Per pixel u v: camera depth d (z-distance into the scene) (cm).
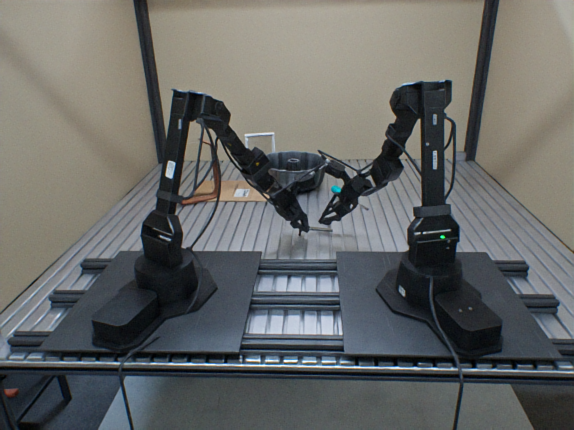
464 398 151.0
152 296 89.2
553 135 129.3
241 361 85.1
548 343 81.9
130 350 83.0
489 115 176.6
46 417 176.5
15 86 106.1
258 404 150.7
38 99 114.7
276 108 192.0
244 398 153.2
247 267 109.0
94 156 143.2
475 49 178.6
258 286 109.5
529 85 143.8
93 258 116.4
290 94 189.4
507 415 144.4
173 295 94.0
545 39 134.0
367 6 174.3
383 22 176.3
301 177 121.5
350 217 145.8
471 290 96.2
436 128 86.8
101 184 147.8
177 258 94.2
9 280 103.8
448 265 91.9
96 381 193.0
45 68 117.8
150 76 186.4
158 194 93.8
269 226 138.3
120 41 162.6
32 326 96.1
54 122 121.6
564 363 82.2
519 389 183.3
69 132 128.9
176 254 93.7
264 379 160.9
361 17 176.0
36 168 113.8
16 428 100.4
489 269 105.5
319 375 86.8
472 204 150.0
